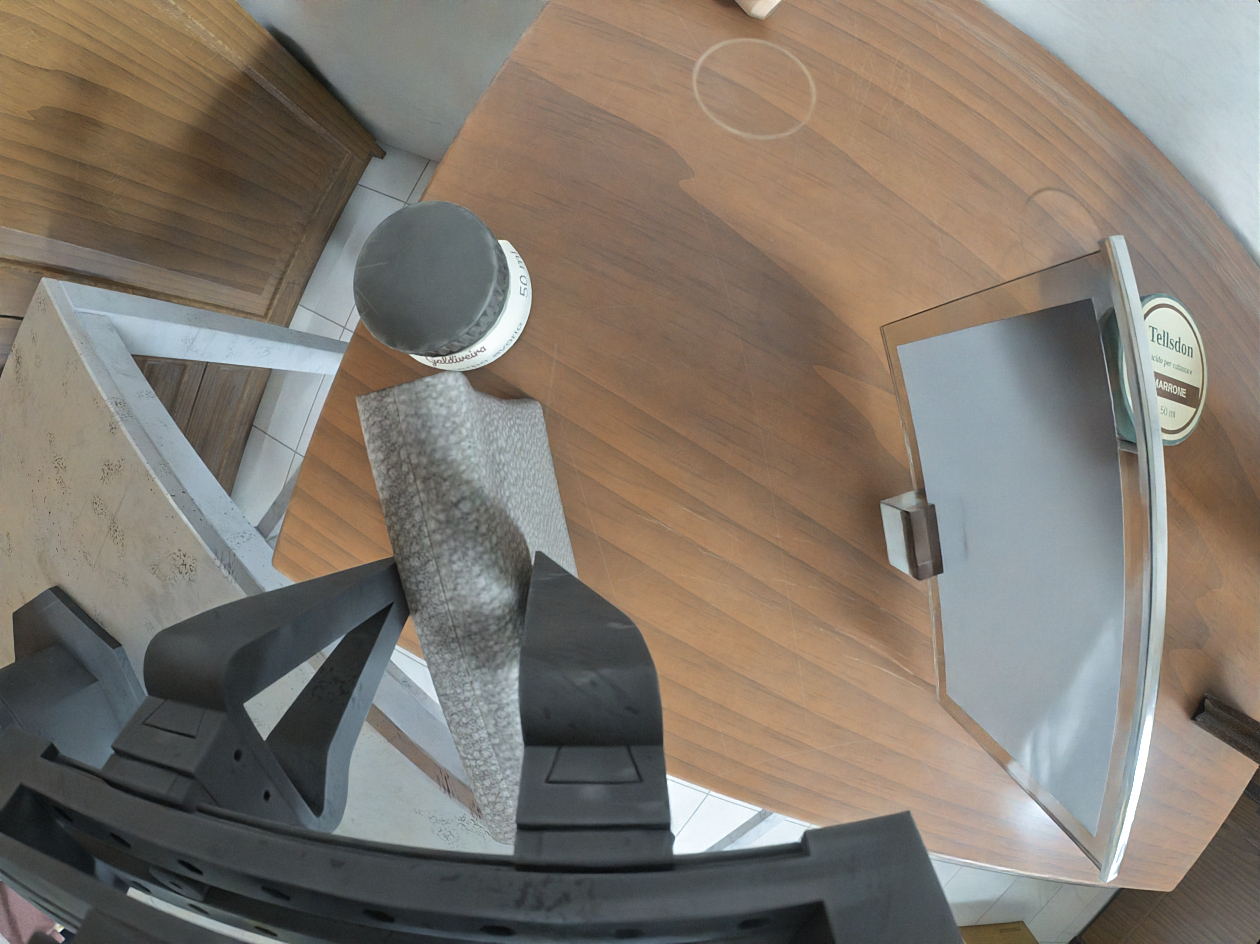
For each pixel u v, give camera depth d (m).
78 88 0.325
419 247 0.163
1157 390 0.180
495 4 0.399
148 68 0.398
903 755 0.227
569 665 0.073
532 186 0.205
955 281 0.204
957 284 0.204
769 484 0.216
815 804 0.231
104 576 0.253
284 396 1.074
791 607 0.221
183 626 0.073
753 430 0.214
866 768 0.228
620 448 0.216
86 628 0.248
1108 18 0.150
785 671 0.224
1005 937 1.125
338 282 1.046
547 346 0.212
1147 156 0.190
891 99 0.196
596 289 0.209
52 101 0.303
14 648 0.256
